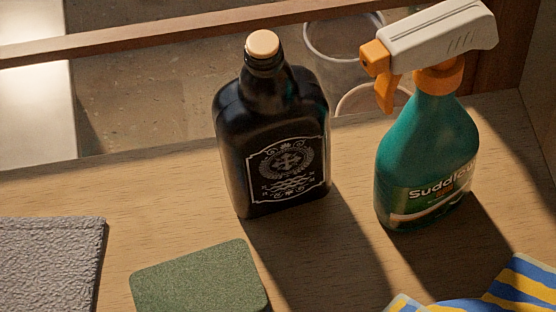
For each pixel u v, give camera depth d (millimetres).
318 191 742
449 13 571
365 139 791
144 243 748
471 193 755
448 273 717
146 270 698
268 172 697
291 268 727
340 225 746
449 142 659
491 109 800
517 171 764
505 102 804
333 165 778
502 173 764
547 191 752
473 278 713
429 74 598
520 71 836
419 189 680
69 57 772
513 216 741
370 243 735
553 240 727
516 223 737
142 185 779
